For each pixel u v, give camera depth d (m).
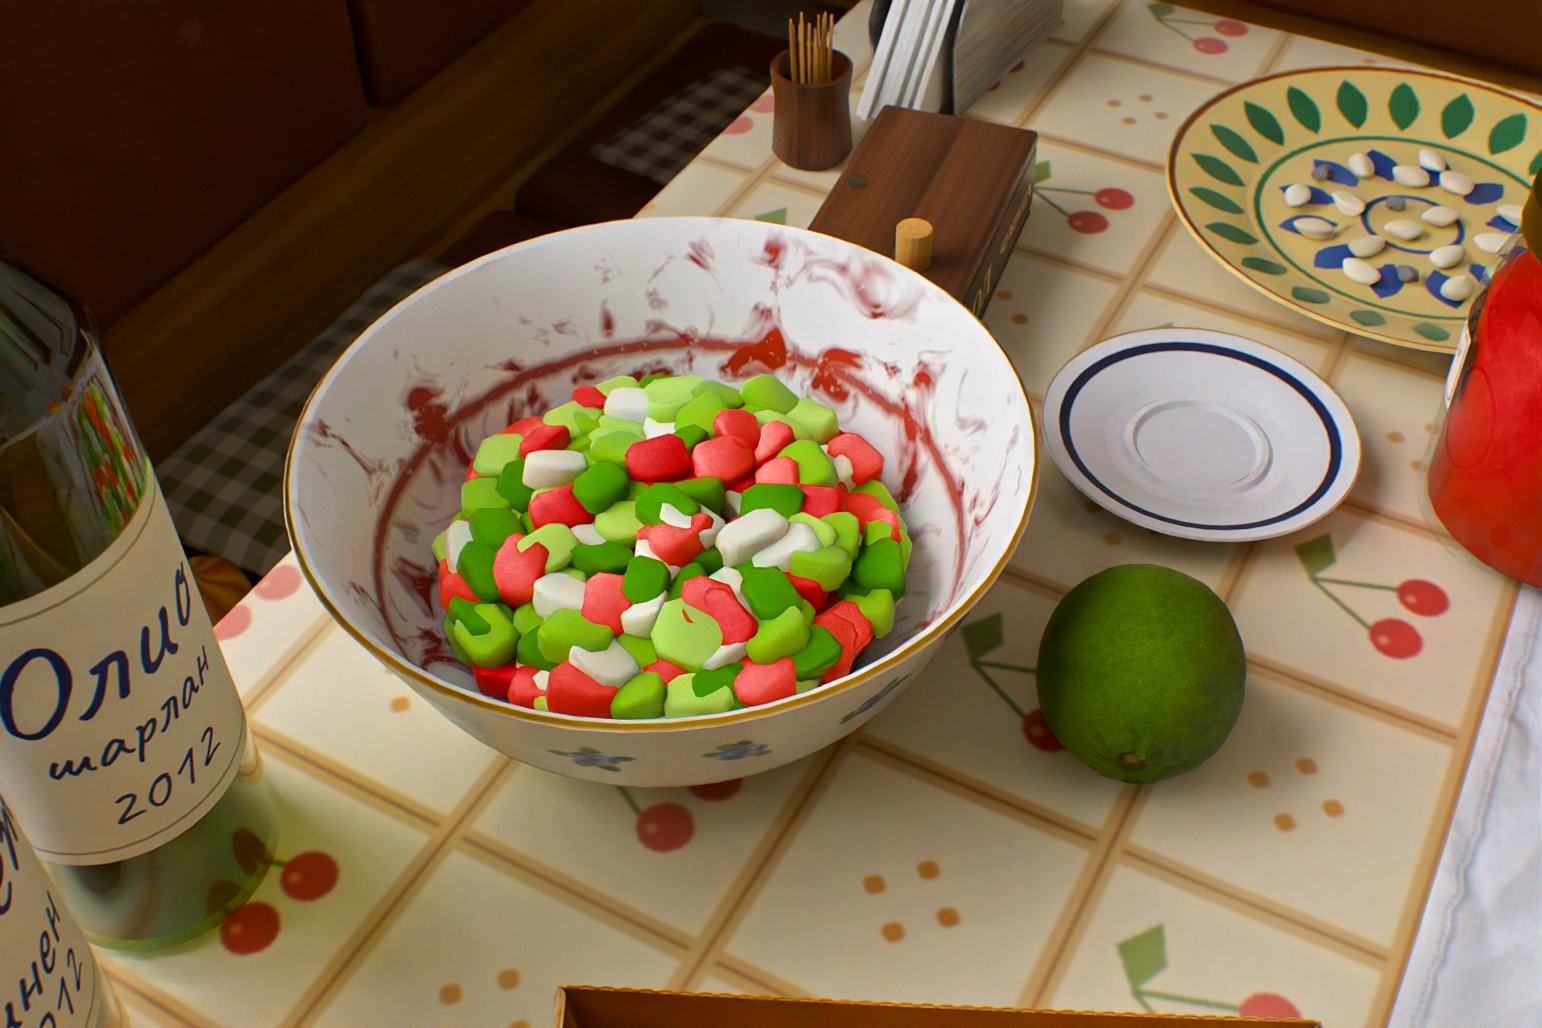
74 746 0.406
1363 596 0.562
